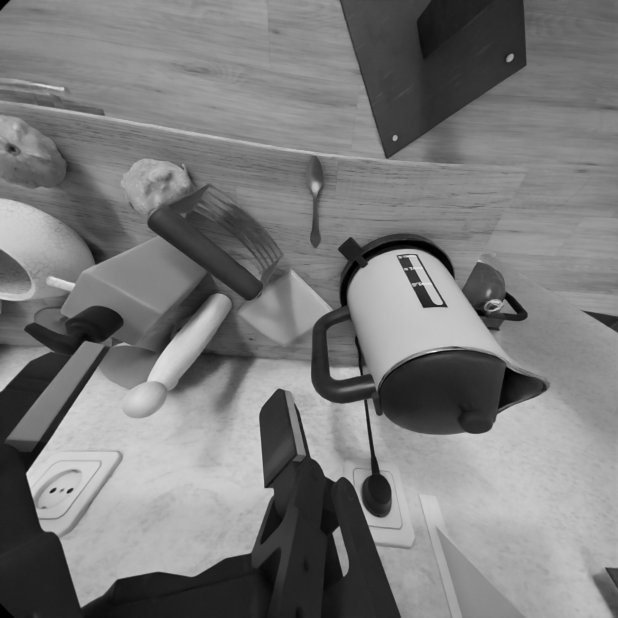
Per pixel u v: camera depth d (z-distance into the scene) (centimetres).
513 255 130.4
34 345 49.4
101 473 33.6
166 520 31.0
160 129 29.3
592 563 32.1
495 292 59.5
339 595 8.9
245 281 25.6
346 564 29.2
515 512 35.3
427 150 104.8
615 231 123.5
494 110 98.3
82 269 35.1
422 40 85.9
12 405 6.6
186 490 33.3
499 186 31.7
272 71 93.1
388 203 32.8
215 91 96.6
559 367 60.3
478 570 25.0
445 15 69.7
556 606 28.8
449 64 90.6
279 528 8.4
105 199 33.8
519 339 67.9
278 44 89.5
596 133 102.6
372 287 29.5
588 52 90.2
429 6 75.2
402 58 89.8
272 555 7.9
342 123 100.2
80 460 34.7
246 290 25.8
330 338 47.3
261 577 6.8
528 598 29.0
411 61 90.2
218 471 35.1
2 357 48.5
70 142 30.5
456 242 35.7
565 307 85.4
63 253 32.9
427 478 37.0
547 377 57.1
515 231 123.5
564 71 92.8
